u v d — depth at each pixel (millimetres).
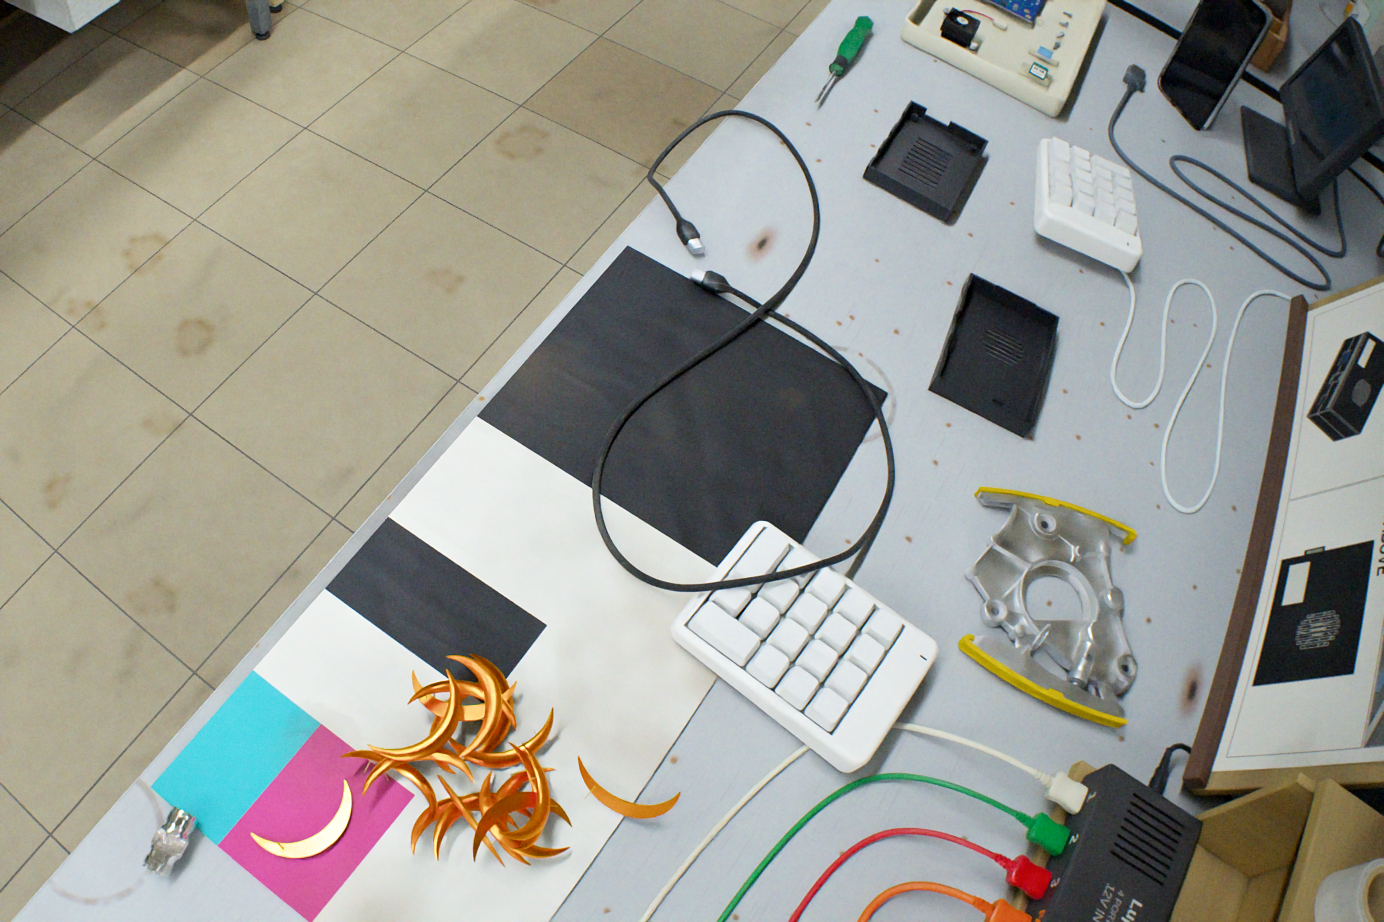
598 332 637
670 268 665
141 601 1394
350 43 2049
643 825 480
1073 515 556
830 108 760
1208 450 591
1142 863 418
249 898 460
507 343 1628
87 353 1624
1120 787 437
